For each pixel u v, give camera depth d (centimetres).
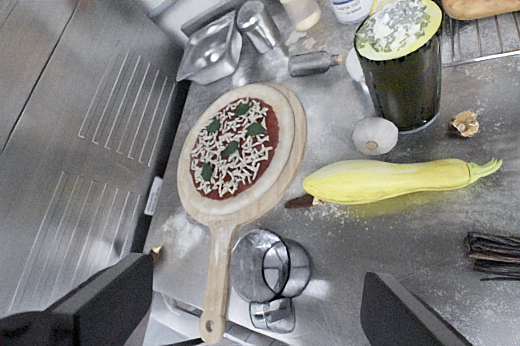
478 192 27.6
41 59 46.2
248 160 46.3
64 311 5.4
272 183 42.1
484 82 30.9
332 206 36.5
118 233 56.8
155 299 107.2
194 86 70.9
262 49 57.0
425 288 27.4
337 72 44.3
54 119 47.7
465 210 27.8
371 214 33.3
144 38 64.2
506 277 23.4
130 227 59.2
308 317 33.3
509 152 27.2
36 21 45.6
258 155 45.6
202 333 40.3
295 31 54.5
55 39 48.1
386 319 7.1
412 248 29.4
